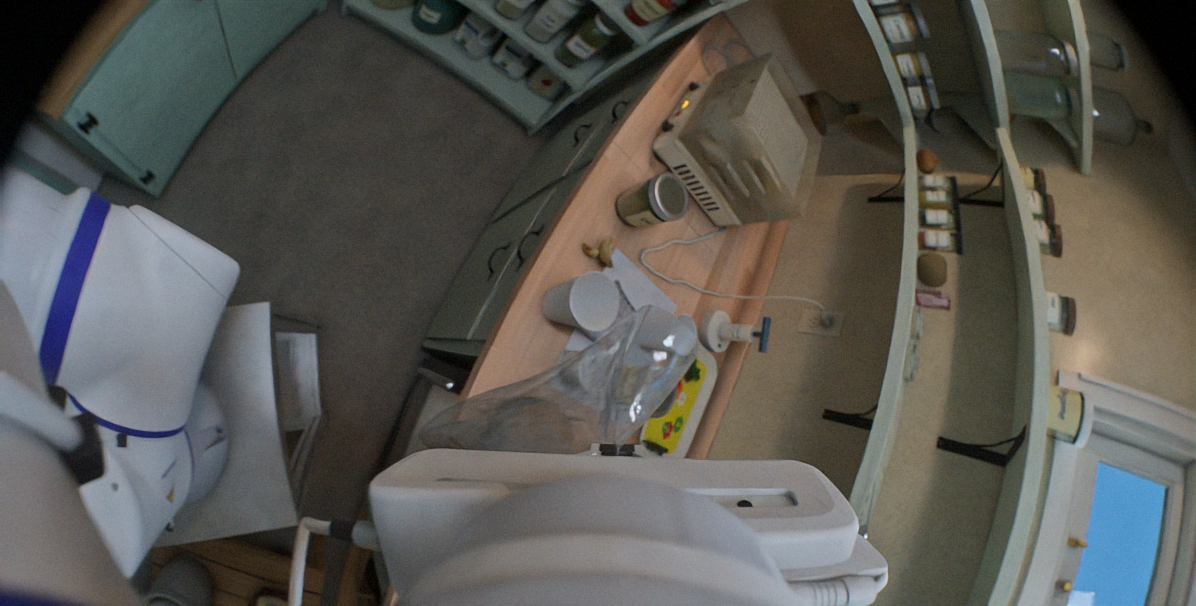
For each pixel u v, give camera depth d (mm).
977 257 525
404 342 1228
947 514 482
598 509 62
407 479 131
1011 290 454
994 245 490
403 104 939
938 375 563
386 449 1143
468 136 1141
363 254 1050
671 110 673
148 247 112
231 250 729
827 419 719
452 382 647
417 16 701
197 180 544
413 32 761
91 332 76
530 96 1141
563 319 566
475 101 1100
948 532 470
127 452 133
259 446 394
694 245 808
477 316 767
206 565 669
